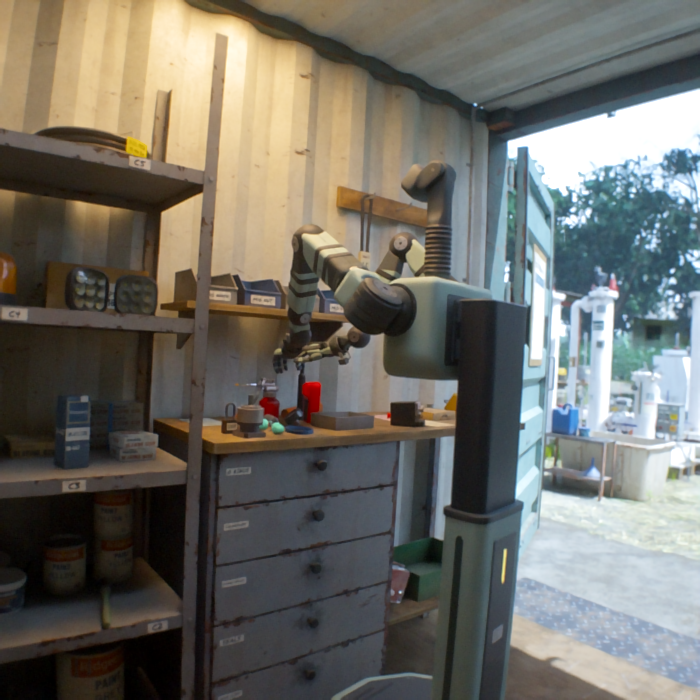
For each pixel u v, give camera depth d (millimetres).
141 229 1687
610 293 6430
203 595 1378
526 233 2744
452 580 1160
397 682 1500
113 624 1259
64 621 1248
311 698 1559
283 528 1491
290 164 1995
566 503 4504
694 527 3847
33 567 1518
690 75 1925
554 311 7060
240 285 1685
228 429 1494
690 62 1923
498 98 2424
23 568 1503
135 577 1538
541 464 3689
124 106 1667
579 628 2313
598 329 6512
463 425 1178
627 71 2099
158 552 1644
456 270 2575
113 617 1293
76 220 1592
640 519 4061
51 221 1533
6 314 1101
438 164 1316
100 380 1657
